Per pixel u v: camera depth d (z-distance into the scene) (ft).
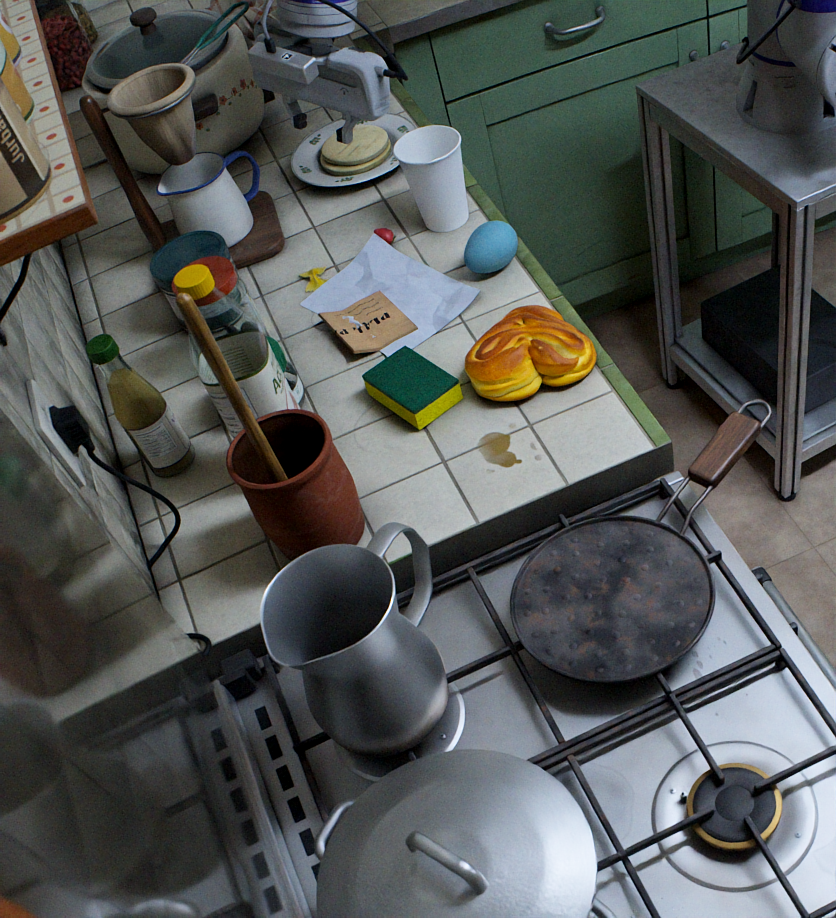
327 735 3.372
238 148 5.029
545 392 3.986
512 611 3.487
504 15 5.966
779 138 5.535
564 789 2.800
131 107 4.048
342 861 2.730
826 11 4.465
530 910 2.610
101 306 4.521
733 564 3.663
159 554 3.751
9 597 2.228
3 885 1.634
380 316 4.252
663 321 7.434
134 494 3.937
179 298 2.731
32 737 2.026
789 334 6.073
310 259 4.517
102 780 2.312
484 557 3.687
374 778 3.411
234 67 4.646
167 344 4.339
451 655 3.611
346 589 3.103
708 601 3.460
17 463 2.701
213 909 2.684
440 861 2.568
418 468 3.859
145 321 4.431
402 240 4.517
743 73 5.549
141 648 3.156
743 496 7.470
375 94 4.125
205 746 3.396
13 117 2.385
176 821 2.719
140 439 3.758
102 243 4.759
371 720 3.110
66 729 2.231
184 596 3.683
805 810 3.234
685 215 7.841
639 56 6.572
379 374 3.957
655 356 8.204
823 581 7.078
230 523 3.817
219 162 4.389
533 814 2.732
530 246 7.463
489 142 6.626
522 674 3.454
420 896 2.630
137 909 2.166
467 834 2.698
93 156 5.163
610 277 7.985
